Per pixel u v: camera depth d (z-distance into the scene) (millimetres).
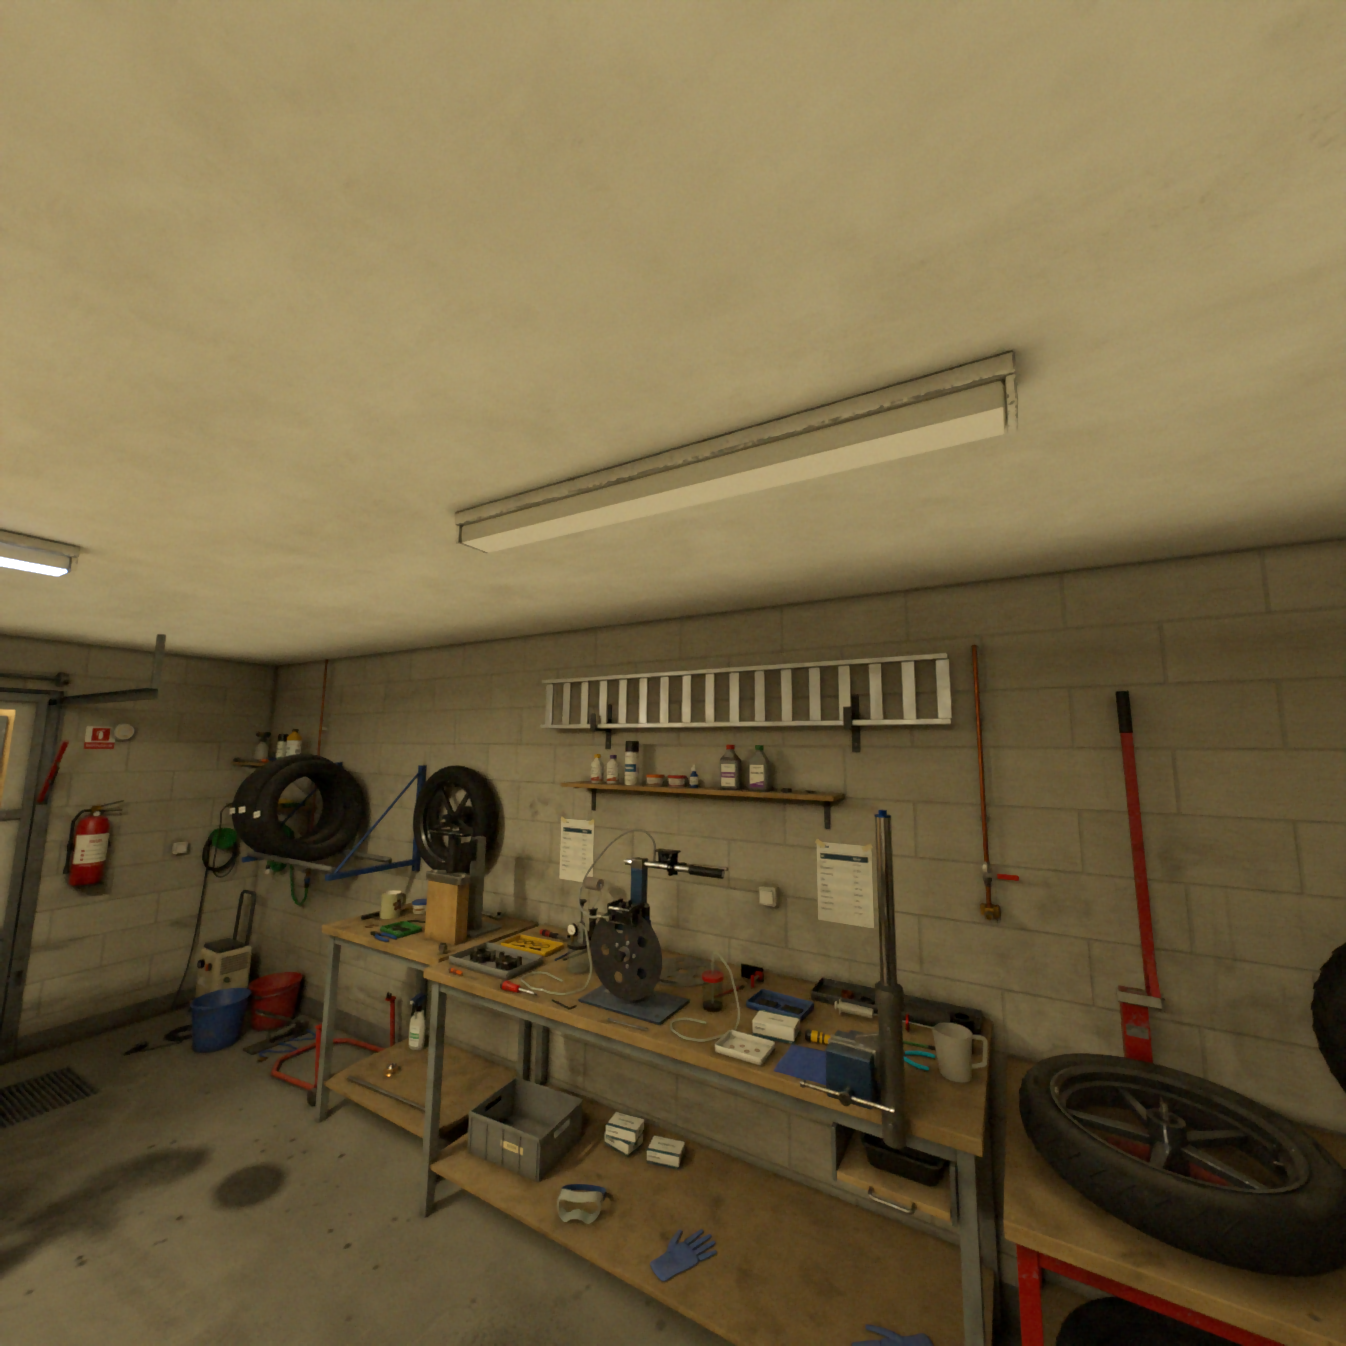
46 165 611
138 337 869
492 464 1252
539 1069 2758
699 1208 2026
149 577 2132
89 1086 3026
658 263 728
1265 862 1637
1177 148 583
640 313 812
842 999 2002
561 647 3069
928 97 540
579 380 962
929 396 939
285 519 1569
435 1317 1814
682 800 2597
